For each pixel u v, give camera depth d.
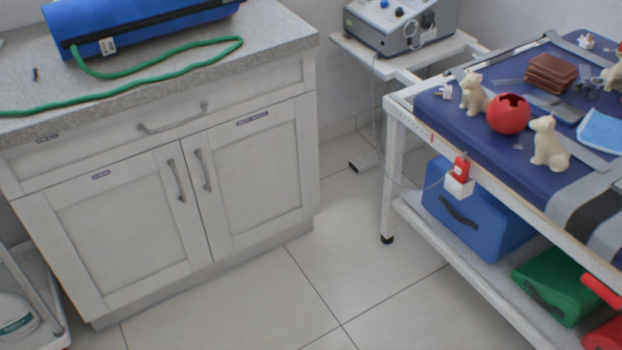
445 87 1.239
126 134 1.179
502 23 1.872
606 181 1.017
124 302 1.480
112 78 1.121
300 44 1.243
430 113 1.247
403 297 1.634
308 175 1.582
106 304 1.447
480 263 1.423
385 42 1.615
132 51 1.221
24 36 1.312
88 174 1.178
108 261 1.370
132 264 1.422
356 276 1.705
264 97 1.317
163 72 1.139
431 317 1.575
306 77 1.352
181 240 1.467
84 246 1.300
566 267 1.320
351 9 1.730
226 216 1.508
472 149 1.158
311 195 1.645
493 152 1.111
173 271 1.513
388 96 1.444
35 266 1.632
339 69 2.053
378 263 1.741
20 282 1.234
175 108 1.207
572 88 1.273
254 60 1.200
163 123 1.214
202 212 1.436
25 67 1.189
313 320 1.588
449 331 1.537
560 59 1.279
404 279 1.686
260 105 1.325
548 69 1.245
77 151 1.140
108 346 1.556
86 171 1.171
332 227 1.874
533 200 1.048
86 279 1.356
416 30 1.594
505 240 1.349
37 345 1.420
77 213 1.233
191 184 1.376
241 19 1.324
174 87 1.131
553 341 1.242
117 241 1.347
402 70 1.590
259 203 1.550
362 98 2.220
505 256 1.437
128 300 1.484
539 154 1.052
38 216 1.173
